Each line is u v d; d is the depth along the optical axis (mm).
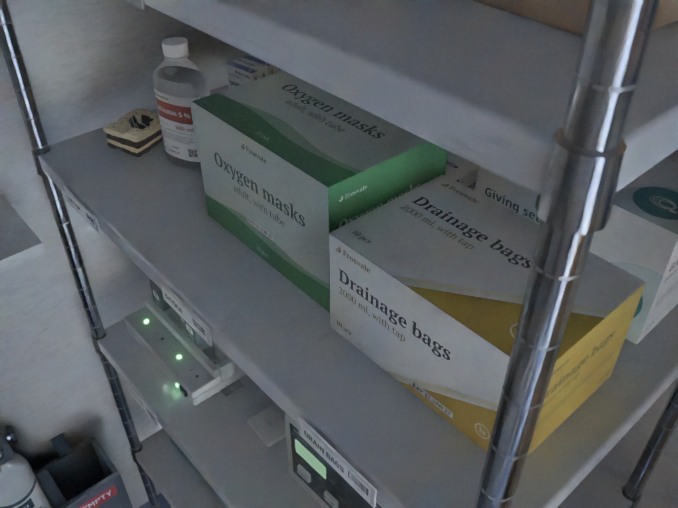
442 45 381
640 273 670
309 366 690
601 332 572
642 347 709
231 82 1093
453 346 577
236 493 1036
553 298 331
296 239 742
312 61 400
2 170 1158
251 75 1049
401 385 670
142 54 1236
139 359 1260
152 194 949
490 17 420
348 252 644
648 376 677
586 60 262
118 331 1319
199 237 868
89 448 1518
